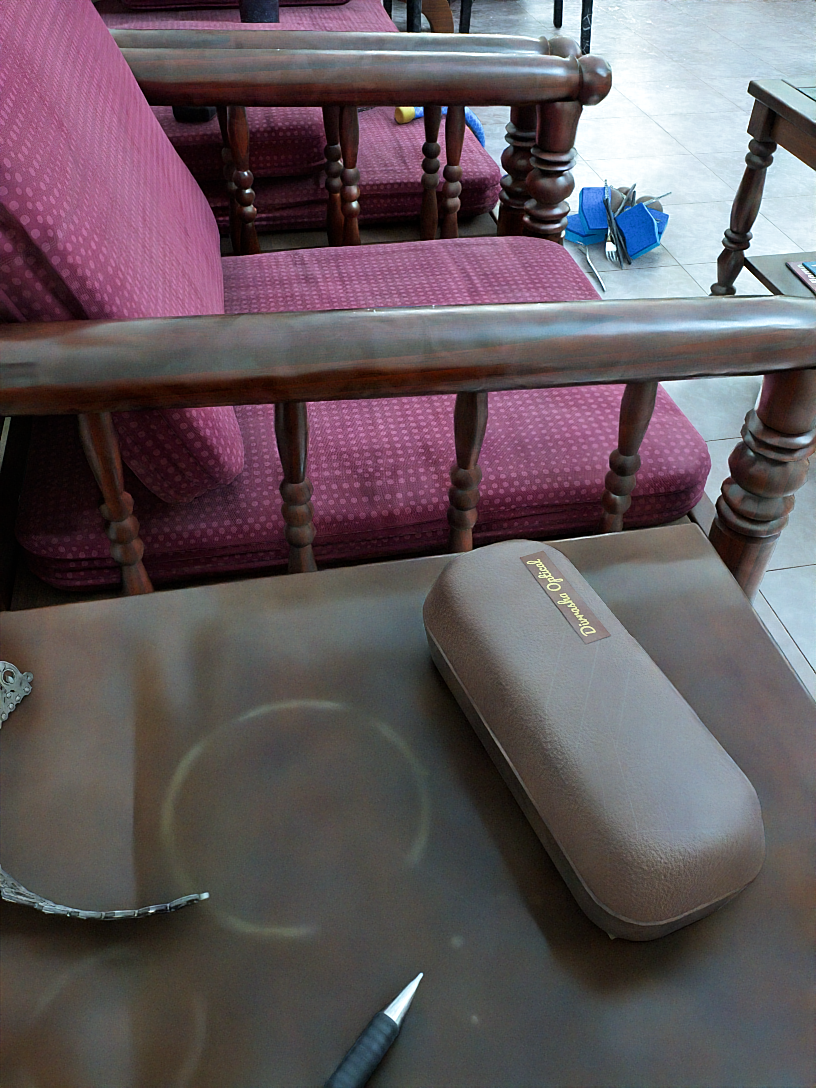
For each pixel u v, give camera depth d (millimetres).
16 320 542
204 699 384
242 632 411
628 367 569
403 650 405
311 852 335
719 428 1570
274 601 425
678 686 394
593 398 802
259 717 378
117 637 408
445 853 335
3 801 347
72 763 360
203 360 516
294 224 1167
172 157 862
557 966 307
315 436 752
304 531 636
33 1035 288
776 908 323
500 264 985
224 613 419
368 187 1155
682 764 303
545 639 341
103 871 328
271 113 1108
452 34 1013
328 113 1034
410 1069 283
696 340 570
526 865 333
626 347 562
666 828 286
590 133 2597
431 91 953
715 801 293
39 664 396
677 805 292
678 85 2928
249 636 410
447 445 752
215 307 770
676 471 742
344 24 1658
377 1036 280
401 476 725
